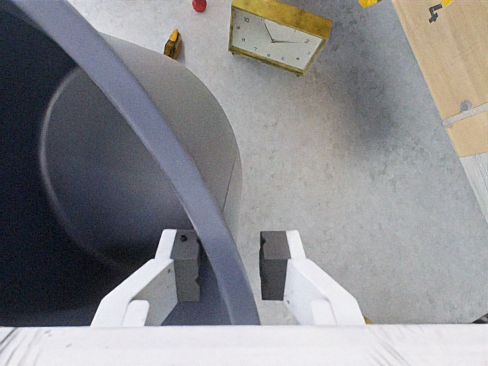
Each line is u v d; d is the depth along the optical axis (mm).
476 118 398
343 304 89
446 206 615
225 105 590
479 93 381
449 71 410
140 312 85
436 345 70
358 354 68
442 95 435
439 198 615
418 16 423
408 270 600
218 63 594
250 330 73
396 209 605
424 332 74
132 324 81
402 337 72
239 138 588
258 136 591
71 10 77
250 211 581
